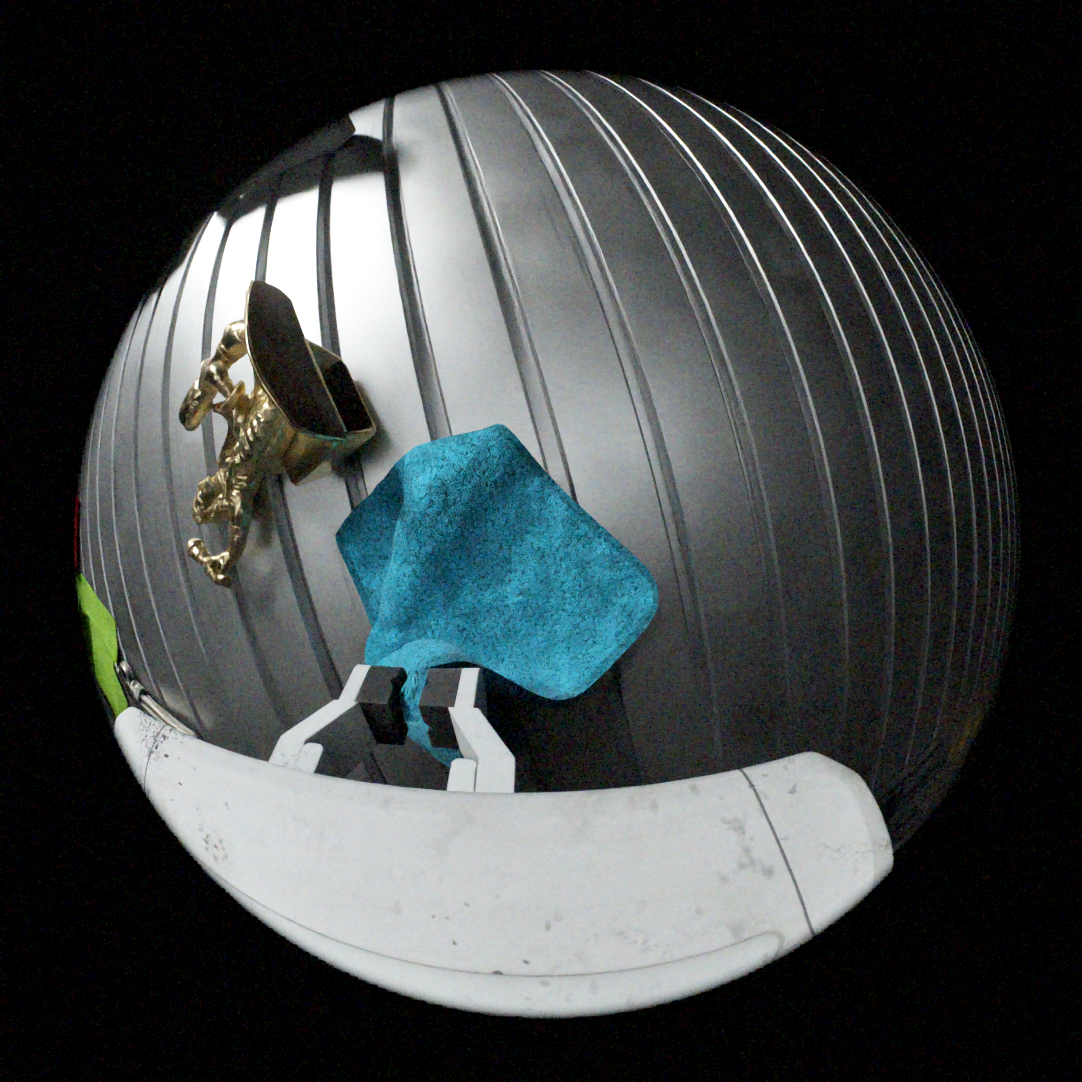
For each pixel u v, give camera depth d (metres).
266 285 0.134
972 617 0.222
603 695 0.210
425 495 0.172
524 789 0.215
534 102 0.170
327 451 0.156
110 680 0.193
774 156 0.178
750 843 0.052
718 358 0.203
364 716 0.100
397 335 0.189
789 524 0.205
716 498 0.202
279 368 0.128
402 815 0.061
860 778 0.056
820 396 0.198
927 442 0.203
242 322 0.132
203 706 0.205
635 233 0.187
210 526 0.195
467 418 0.195
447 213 0.182
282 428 0.147
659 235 0.187
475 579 0.193
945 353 0.196
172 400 0.185
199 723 0.209
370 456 0.195
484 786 0.076
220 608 0.200
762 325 0.194
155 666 0.202
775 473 0.202
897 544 0.209
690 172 0.182
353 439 0.162
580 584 0.200
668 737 0.214
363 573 0.192
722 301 0.192
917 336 0.195
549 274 0.189
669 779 0.217
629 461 0.199
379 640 0.187
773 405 0.198
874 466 0.208
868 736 0.222
